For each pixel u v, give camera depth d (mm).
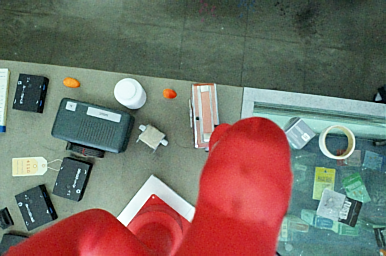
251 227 203
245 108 665
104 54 1611
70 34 1617
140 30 1632
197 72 1616
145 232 481
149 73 1607
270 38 1652
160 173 643
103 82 662
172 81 667
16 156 637
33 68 660
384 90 1490
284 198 215
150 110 658
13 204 625
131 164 643
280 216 217
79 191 607
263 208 204
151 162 645
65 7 1636
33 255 179
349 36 1669
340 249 1531
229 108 664
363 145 1091
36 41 1607
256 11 1667
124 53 1615
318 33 1665
